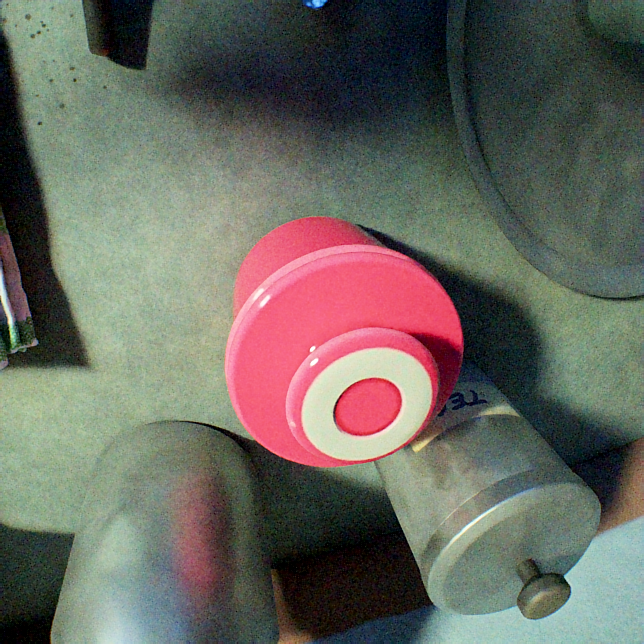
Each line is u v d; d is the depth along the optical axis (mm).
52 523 300
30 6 179
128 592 178
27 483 282
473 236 278
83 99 201
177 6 194
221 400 287
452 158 255
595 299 322
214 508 232
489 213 274
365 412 173
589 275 297
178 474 242
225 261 251
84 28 188
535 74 239
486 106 242
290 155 235
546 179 268
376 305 177
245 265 232
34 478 281
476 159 241
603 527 342
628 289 301
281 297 170
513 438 230
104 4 176
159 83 206
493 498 199
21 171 207
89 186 218
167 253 242
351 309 175
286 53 214
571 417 369
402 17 217
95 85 200
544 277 303
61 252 228
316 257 175
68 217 222
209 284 255
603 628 276
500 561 207
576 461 397
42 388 257
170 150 221
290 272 171
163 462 248
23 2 177
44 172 210
